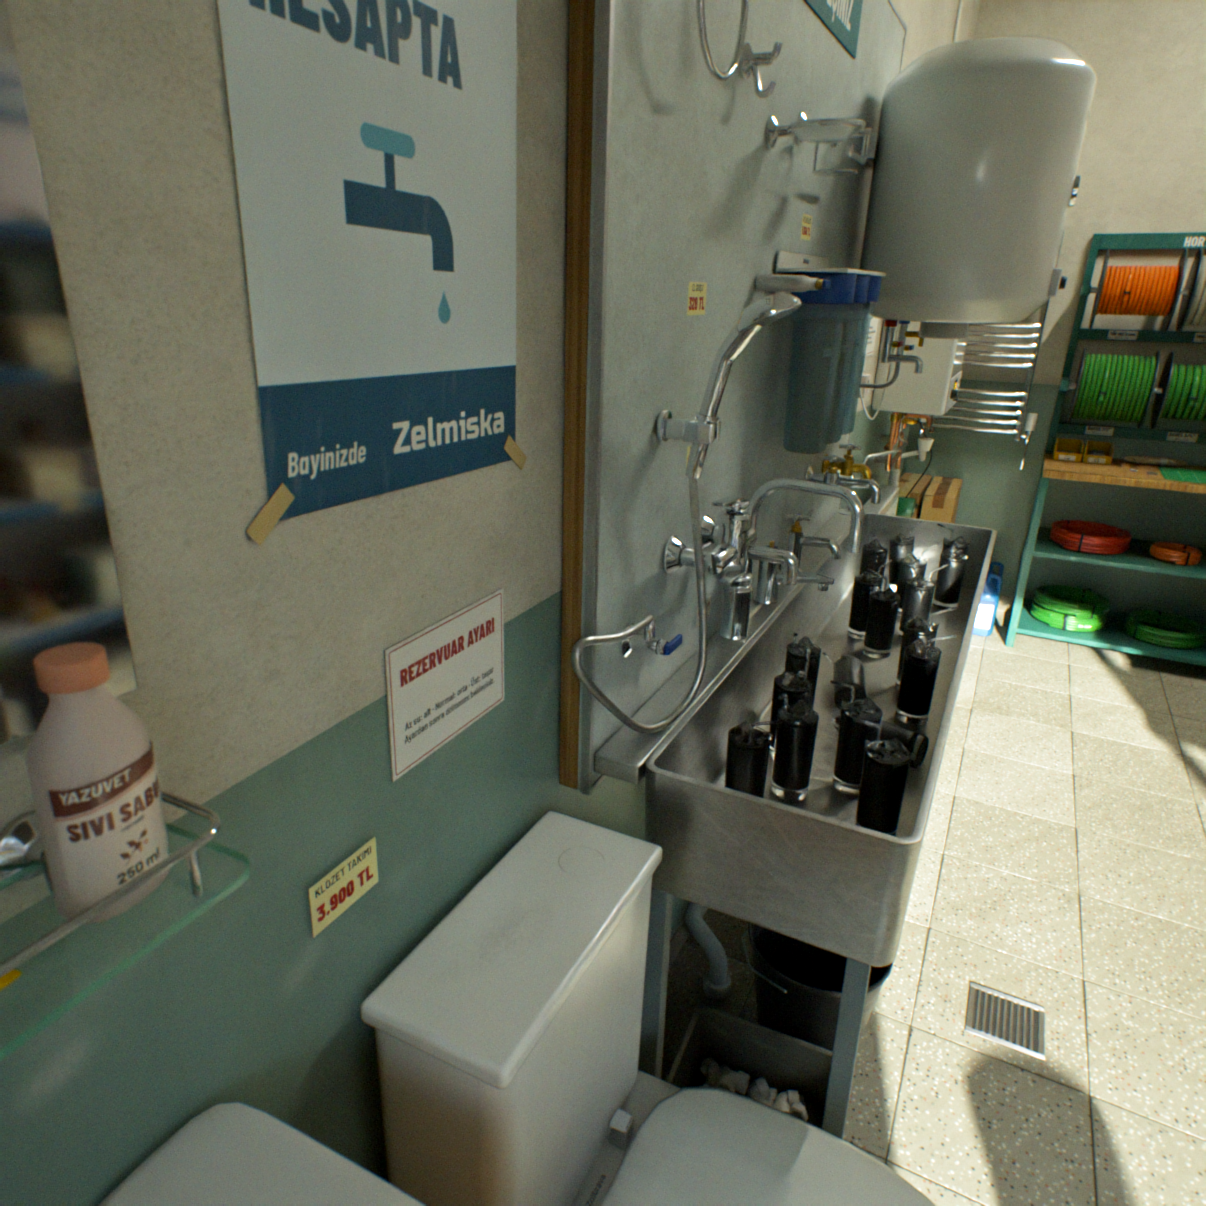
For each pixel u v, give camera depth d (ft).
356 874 2.771
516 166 2.895
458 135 2.592
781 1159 3.549
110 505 1.814
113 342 1.759
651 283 3.620
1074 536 12.078
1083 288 11.574
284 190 2.061
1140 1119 5.488
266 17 1.942
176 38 1.773
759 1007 5.892
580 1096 3.327
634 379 3.640
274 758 2.372
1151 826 8.457
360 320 2.358
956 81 5.887
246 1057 2.499
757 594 5.951
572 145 3.122
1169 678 11.728
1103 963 6.715
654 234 3.560
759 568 5.893
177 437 1.925
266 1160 2.201
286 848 2.482
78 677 1.481
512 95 2.798
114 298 1.745
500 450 3.103
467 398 2.866
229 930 2.343
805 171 5.351
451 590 2.993
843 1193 3.431
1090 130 11.702
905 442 10.789
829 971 6.253
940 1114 5.449
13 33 1.516
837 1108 4.039
